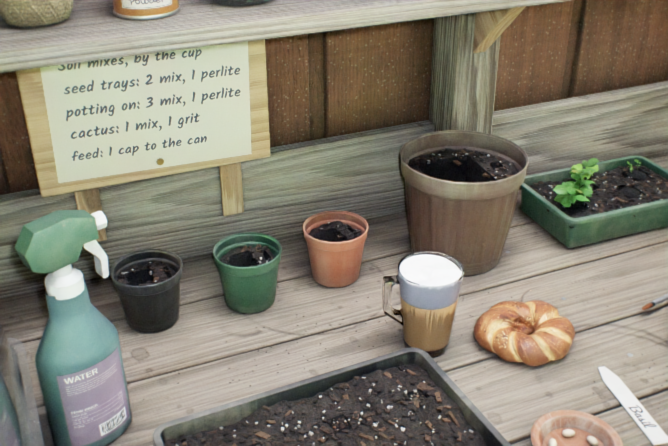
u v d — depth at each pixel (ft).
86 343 2.534
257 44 3.365
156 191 3.542
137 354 3.160
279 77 3.696
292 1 2.948
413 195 3.528
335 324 3.323
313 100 3.858
